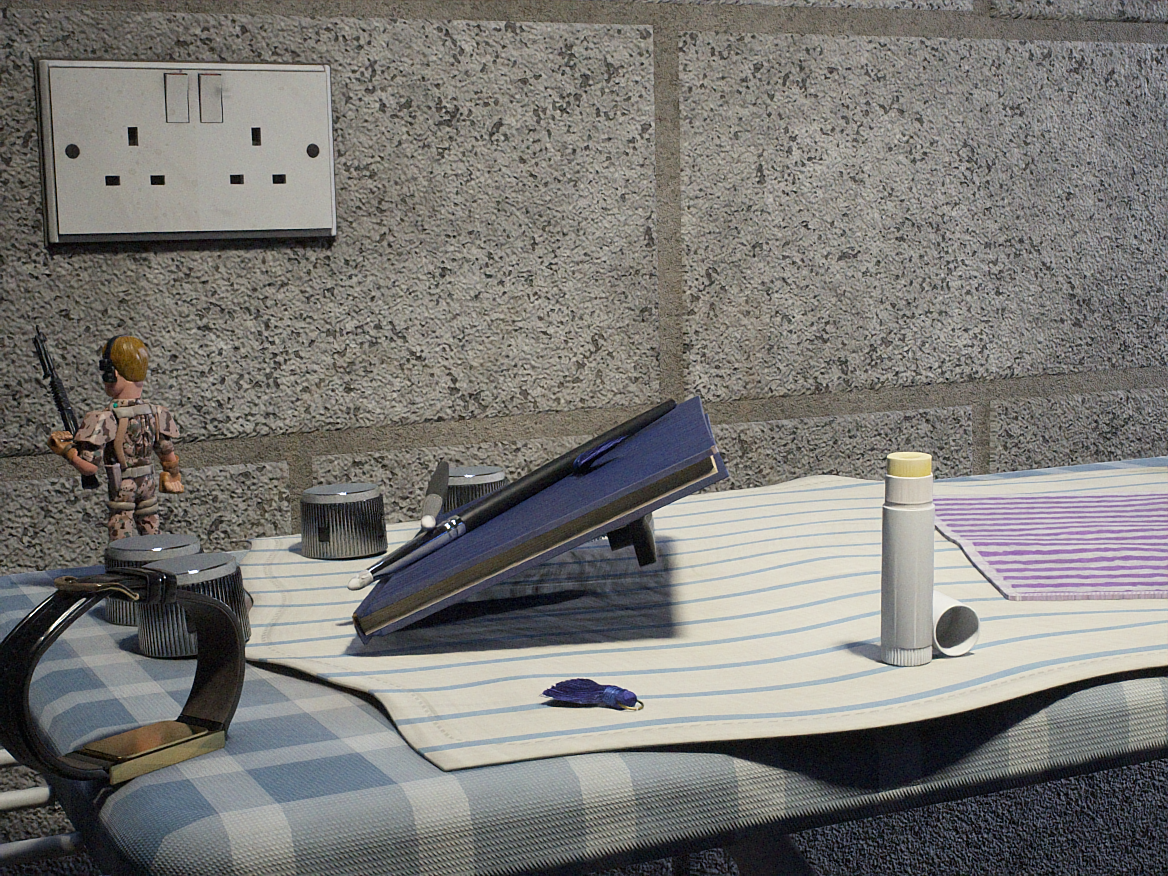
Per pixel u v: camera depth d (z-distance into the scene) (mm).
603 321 988
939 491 887
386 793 435
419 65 925
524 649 577
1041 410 1129
